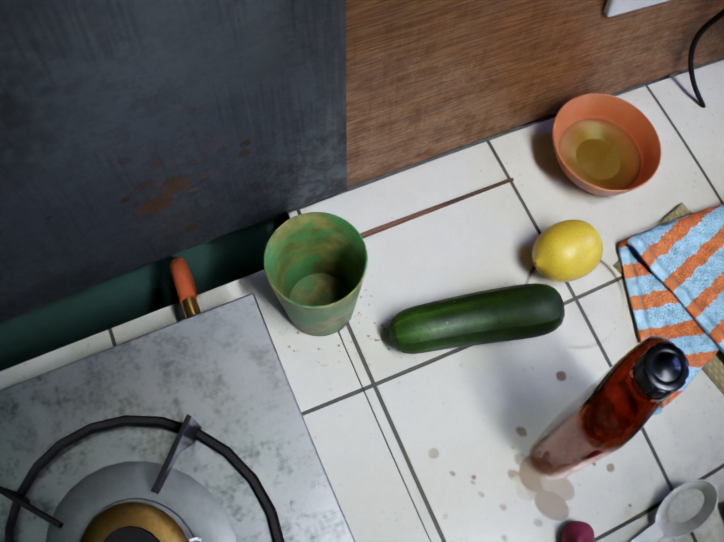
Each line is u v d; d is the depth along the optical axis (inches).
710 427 25.04
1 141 18.10
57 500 20.51
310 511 20.68
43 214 21.68
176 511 20.48
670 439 24.89
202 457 21.22
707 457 24.60
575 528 22.83
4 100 16.91
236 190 25.28
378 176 29.19
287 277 25.89
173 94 19.65
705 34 29.06
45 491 20.60
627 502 24.01
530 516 23.85
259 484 20.71
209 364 22.34
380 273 27.24
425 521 23.78
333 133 24.68
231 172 24.19
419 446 24.78
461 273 27.29
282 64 20.49
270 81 20.93
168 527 19.81
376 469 24.45
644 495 24.10
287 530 20.44
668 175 29.15
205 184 24.07
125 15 16.42
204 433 21.27
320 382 25.60
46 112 18.00
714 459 24.57
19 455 21.00
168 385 22.05
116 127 19.78
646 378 17.29
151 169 22.18
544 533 23.62
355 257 24.62
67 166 20.26
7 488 20.56
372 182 28.75
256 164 24.40
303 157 25.22
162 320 26.37
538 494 24.12
